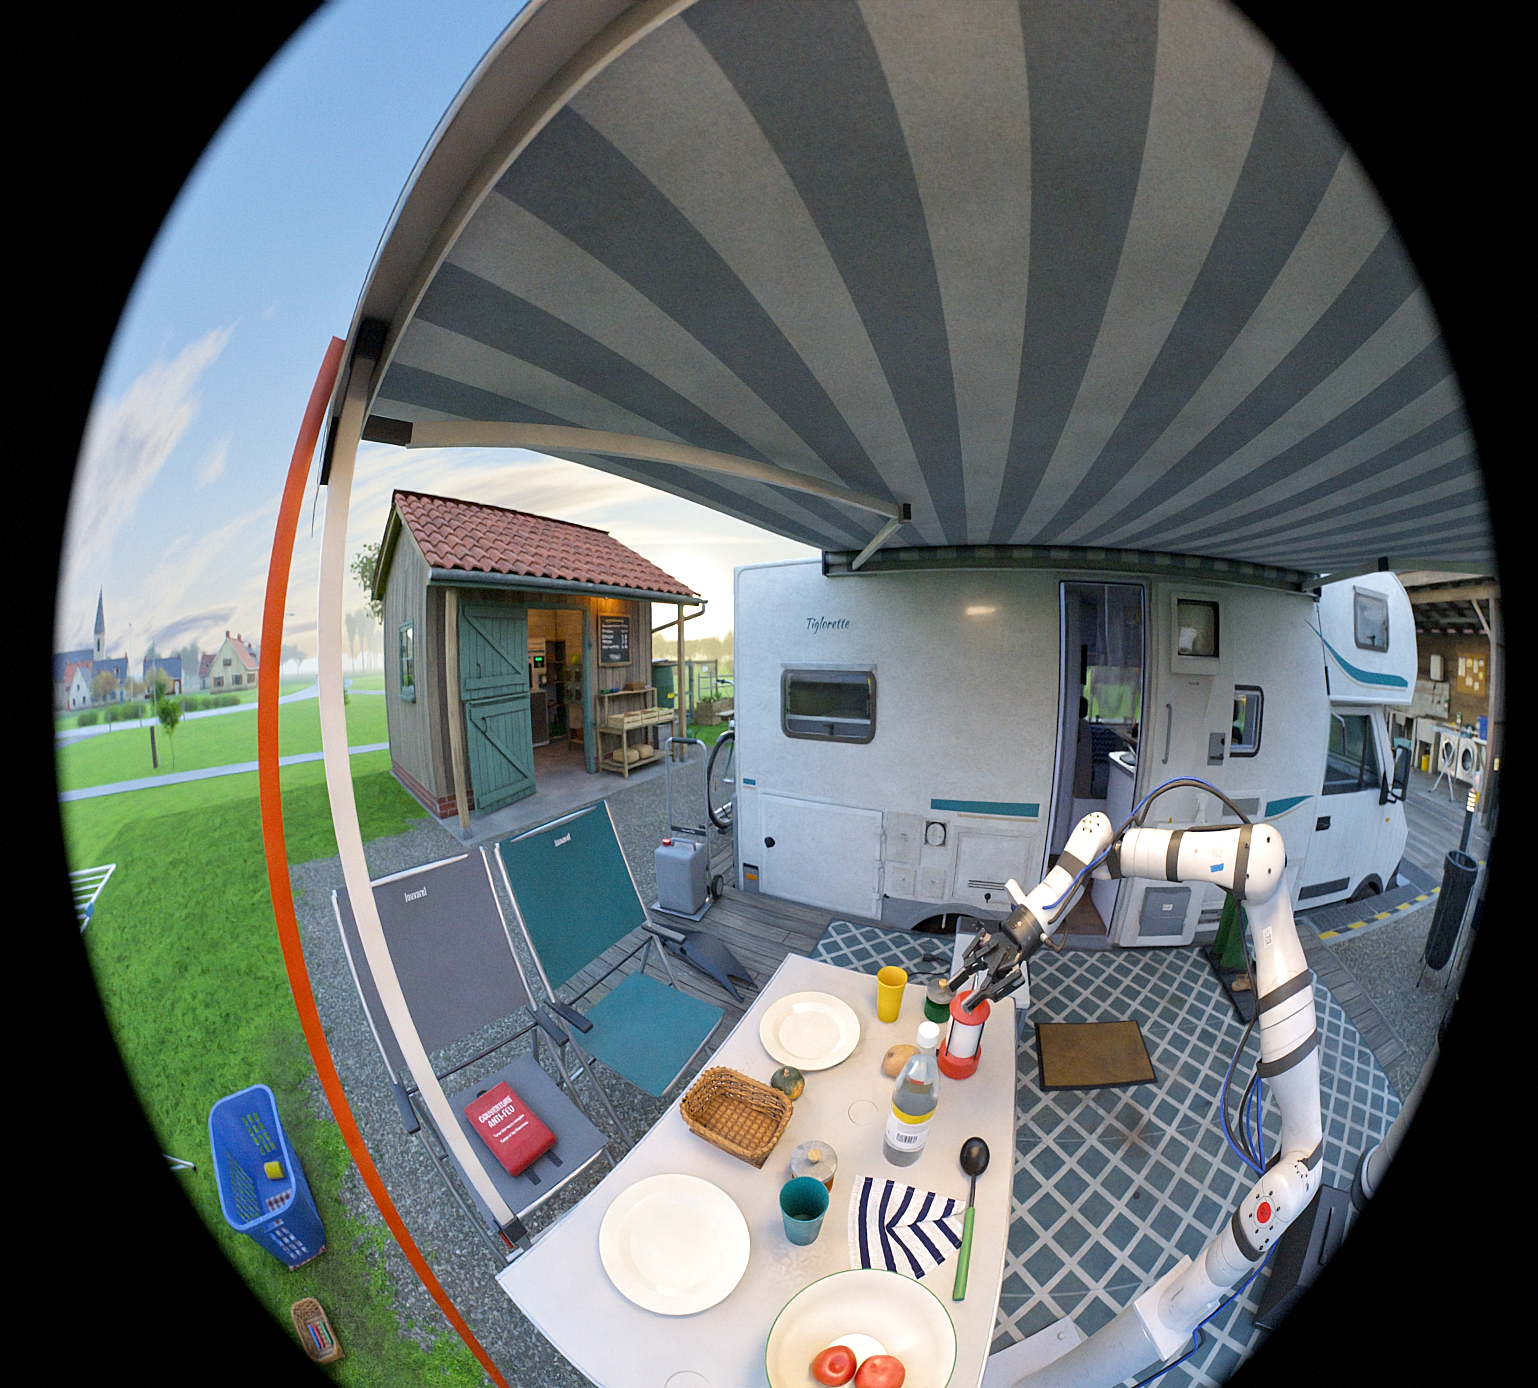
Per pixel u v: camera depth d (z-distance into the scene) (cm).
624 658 628.7
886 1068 72.7
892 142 20.0
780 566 272.2
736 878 303.4
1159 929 159.1
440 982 74.6
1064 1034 135.1
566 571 439.4
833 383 61.3
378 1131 63.5
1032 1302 38.0
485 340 38.3
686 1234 39.7
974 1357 15.1
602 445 62.5
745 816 296.4
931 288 37.3
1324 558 66.8
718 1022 121.5
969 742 225.4
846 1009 93.1
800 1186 44.5
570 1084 89.5
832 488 99.7
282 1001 78.7
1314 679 108.0
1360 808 79.8
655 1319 24.5
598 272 33.6
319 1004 96.0
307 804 297.5
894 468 96.8
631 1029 115.8
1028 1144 92.6
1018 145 16.6
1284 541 73.2
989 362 49.2
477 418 56.3
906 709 241.3
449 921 83.6
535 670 700.4
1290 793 119.7
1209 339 25.1
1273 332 16.0
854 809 257.6
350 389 24.1
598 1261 31.6
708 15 9.5
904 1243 37.1
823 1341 22.6
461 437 46.7
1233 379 28.2
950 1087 67.4
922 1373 14.6
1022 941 54.2
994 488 103.5
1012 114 14.0
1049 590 199.2
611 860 139.6
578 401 59.7
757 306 43.2
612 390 58.6
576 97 13.6
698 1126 56.8
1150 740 172.6
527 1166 58.7
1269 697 130.3
